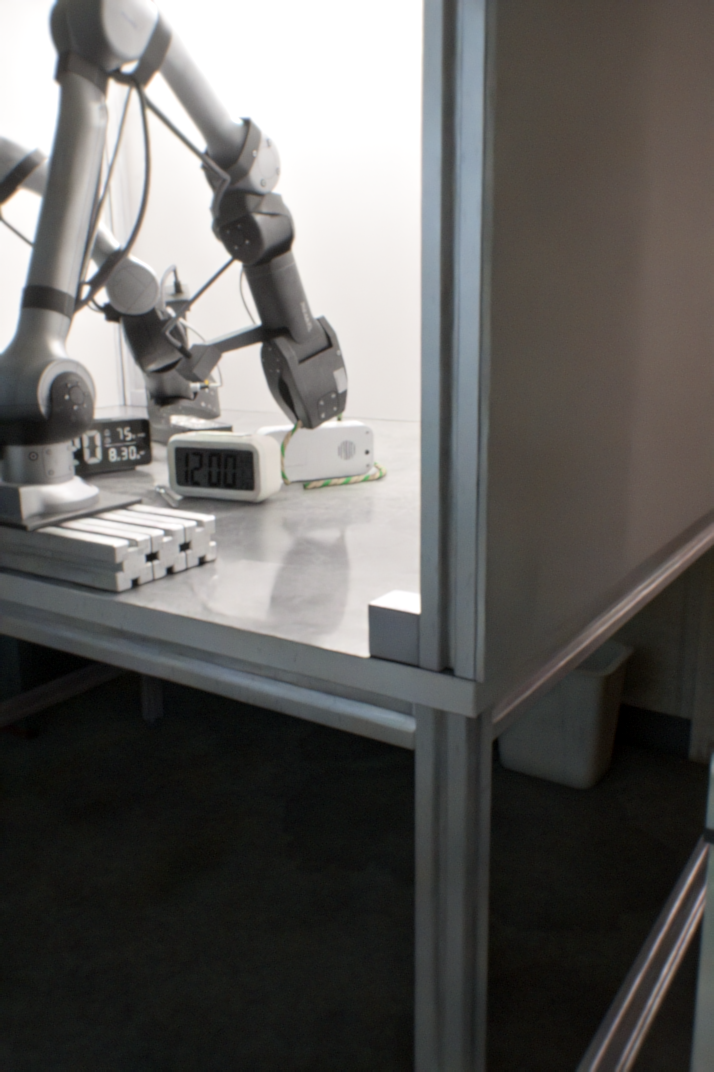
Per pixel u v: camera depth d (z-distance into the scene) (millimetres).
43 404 806
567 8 547
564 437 626
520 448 567
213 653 702
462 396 532
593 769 2039
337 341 1156
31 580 795
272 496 1127
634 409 747
